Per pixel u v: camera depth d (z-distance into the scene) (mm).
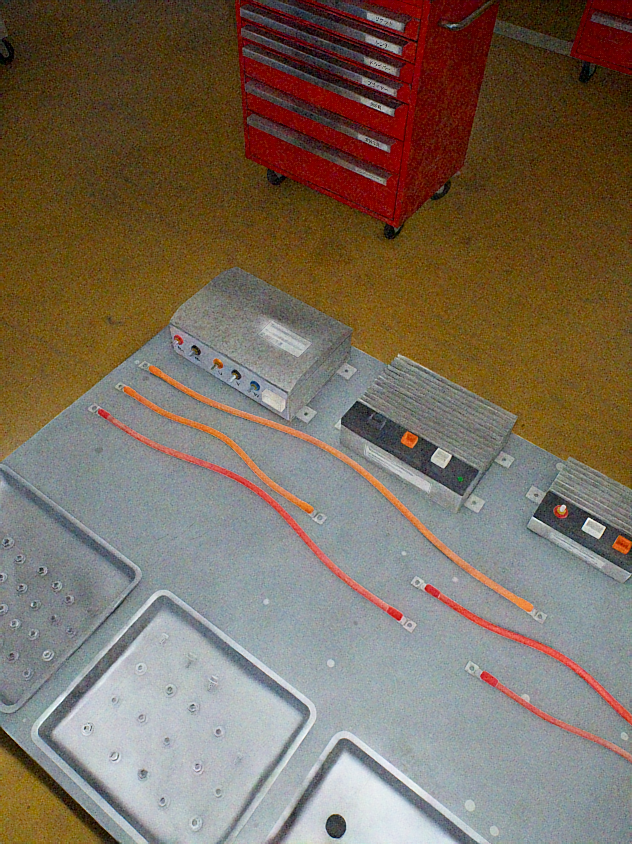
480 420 1089
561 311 2371
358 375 1234
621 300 2406
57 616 962
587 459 2015
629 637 963
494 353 2253
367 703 906
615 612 984
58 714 874
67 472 1106
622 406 2132
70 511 1065
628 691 921
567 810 839
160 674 921
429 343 2275
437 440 1071
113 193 2716
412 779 855
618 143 2963
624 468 1999
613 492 1039
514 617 977
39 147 2884
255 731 882
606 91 3205
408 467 1063
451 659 941
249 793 841
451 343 2277
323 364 1165
